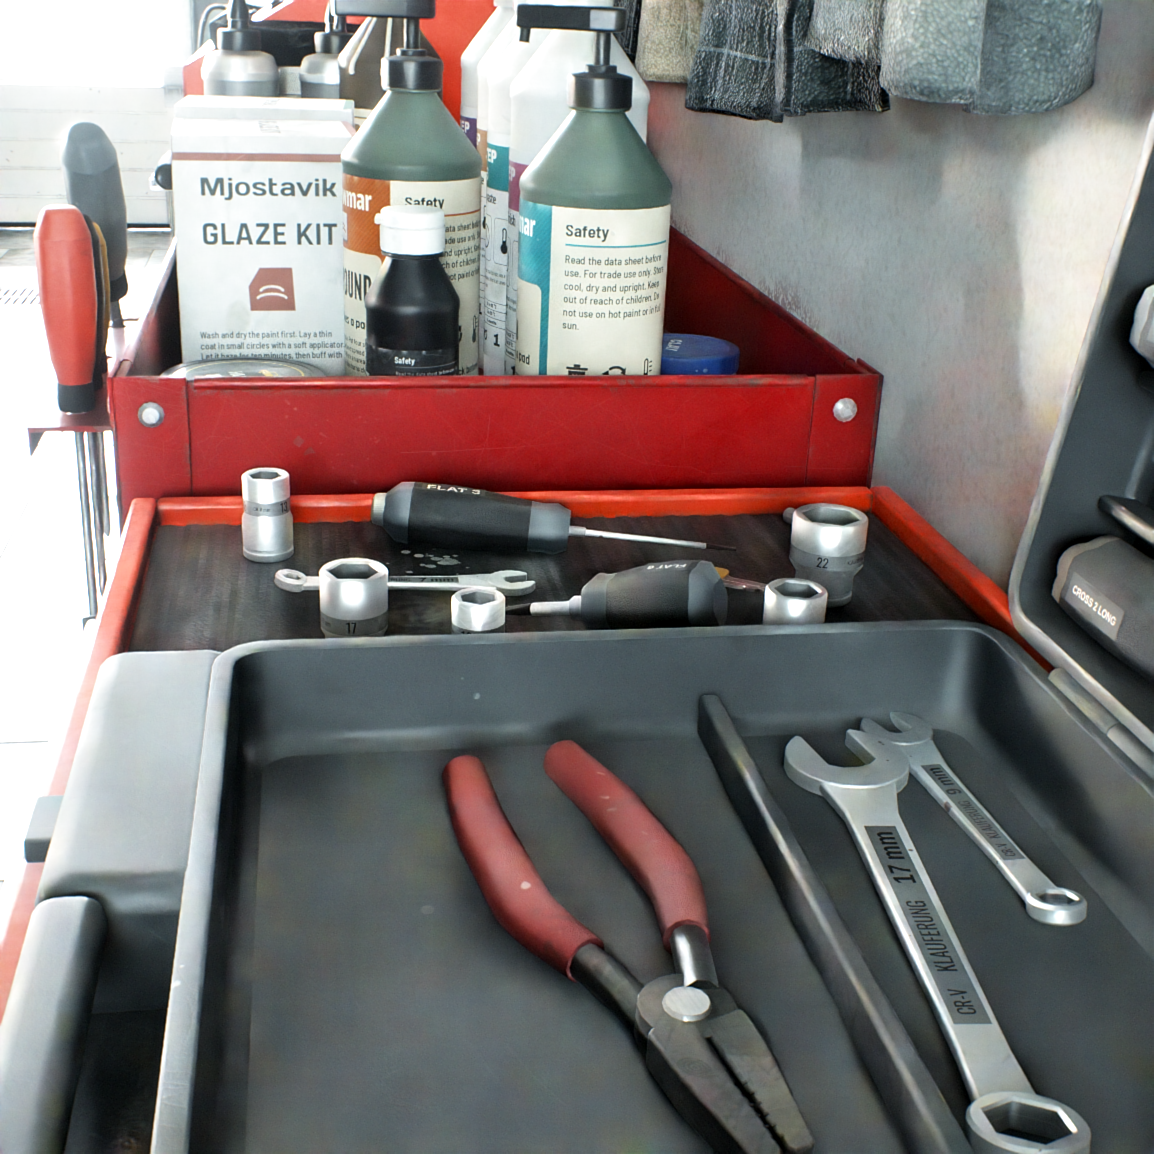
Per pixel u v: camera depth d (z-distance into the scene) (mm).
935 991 392
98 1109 358
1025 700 507
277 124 968
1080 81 580
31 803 562
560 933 396
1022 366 708
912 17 576
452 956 408
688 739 528
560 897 436
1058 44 568
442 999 391
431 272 807
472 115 1133
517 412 789
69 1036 321
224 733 444
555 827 471
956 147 773
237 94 1225
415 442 787
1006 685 520
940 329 799
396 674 510
